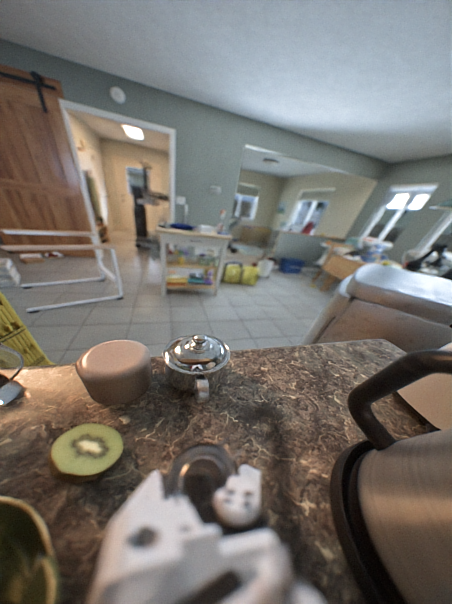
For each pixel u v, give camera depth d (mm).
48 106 1983
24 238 2700
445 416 265
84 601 132
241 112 2333
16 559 133
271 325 2005
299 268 3883
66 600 131
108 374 217
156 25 1327
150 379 278
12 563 132
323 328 1027
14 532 137
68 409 241
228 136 2508
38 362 908
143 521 86
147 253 3783
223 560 75
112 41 1533
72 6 1284
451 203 1880
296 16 1121
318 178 4743
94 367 221
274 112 2214
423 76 1398
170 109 2229
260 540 85
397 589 137
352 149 2918
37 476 183
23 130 2056
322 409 293
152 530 82
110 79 1989
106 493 180
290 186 5792
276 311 2313
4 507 134
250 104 2127
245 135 2542
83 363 224
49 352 1287
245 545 82
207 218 3128
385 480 167
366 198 3630
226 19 1206
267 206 6533
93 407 248
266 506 187
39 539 129
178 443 225
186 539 78
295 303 2609
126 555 69
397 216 3259
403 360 177
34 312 1638
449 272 2030
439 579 118
